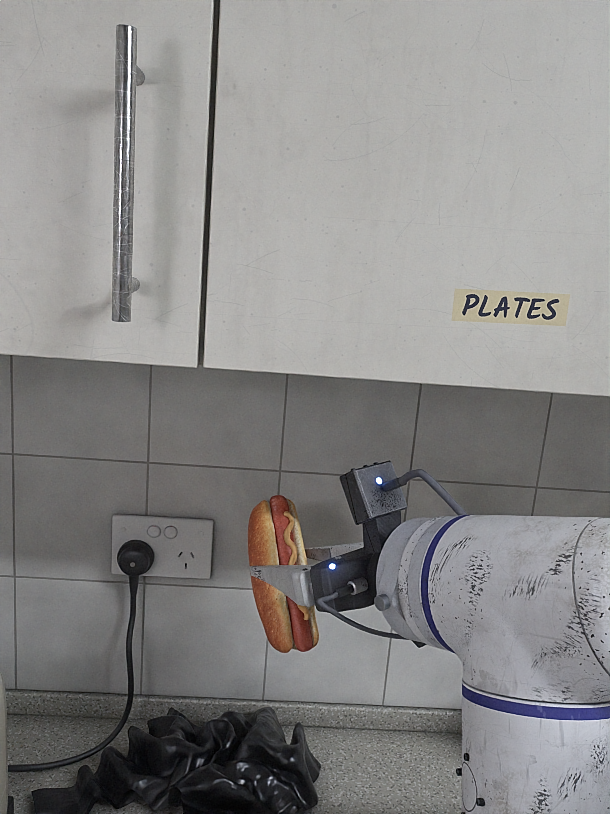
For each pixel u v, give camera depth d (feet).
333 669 3.019
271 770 2.642
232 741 2.652
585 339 1.710
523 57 1.558
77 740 2.873
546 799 1.413
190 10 1.512
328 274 1.651
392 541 1.830
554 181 1.621
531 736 1.436
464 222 1.635
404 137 1.587
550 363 1.720
